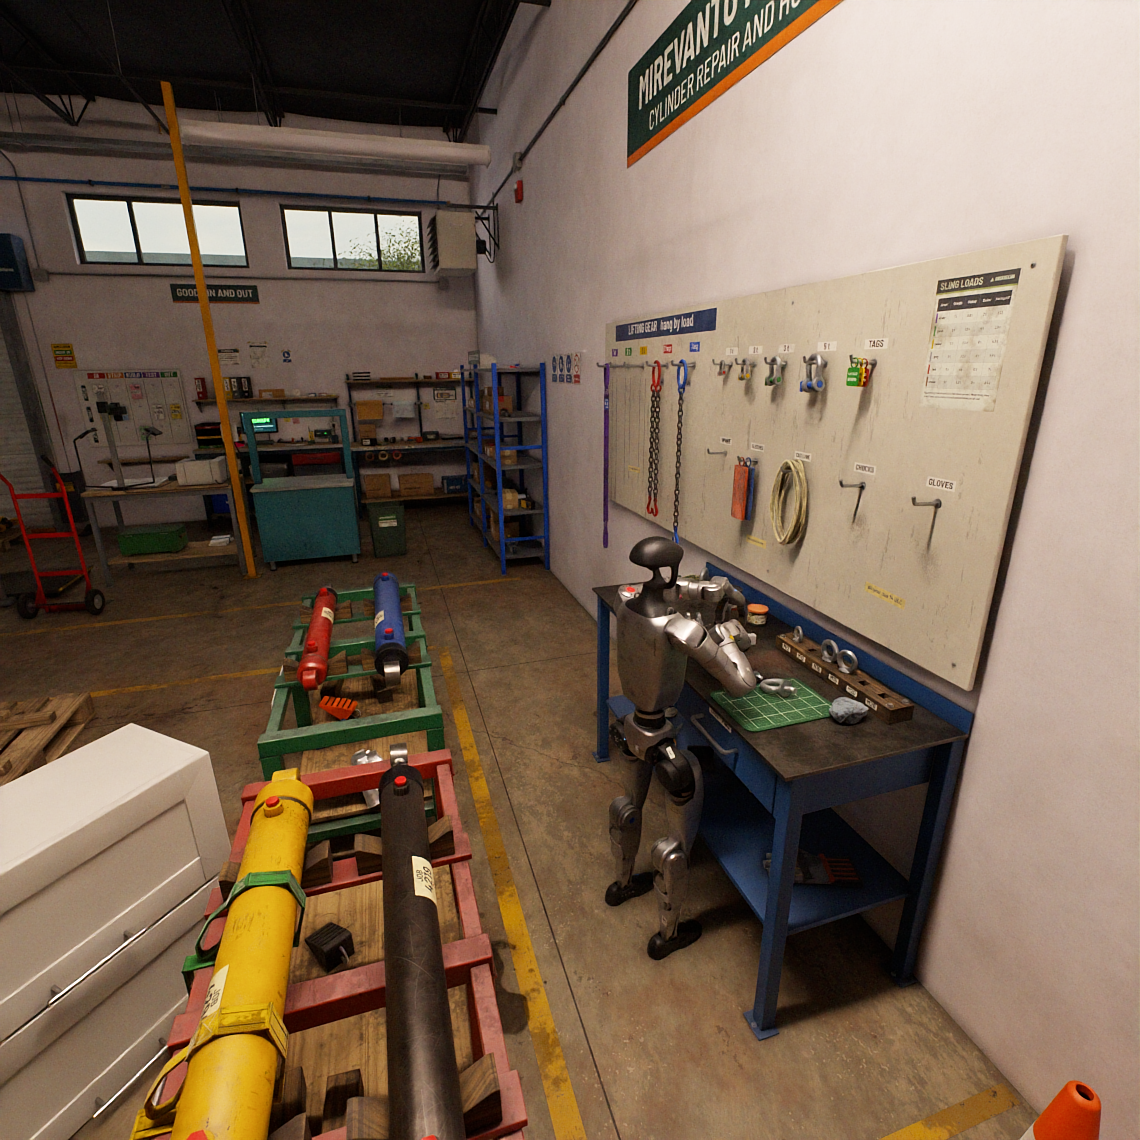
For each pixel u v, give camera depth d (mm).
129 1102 1528
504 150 5605
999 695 1478
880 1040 1656
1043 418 1313
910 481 1611
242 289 7044
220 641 4178
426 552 6165
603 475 3662
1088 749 1293
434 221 6058
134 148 6071
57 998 1352
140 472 7276
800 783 1432
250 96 6245
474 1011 1291
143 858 1546
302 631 2884
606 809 2548
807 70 1868
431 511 7945
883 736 1559
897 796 1827
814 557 2010
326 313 7375
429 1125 859
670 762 1709
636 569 3607
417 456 8184
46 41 5131
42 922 1352
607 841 2375
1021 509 1380
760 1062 1608
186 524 7420
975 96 1378
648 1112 1502
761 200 2148
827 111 1809
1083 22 1159
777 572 2213
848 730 1586
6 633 4338
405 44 5267
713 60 2325
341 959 1642
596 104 3459
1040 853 1417
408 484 7758
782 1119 1483
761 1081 1565
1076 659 1298
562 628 4329
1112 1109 1313
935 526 1551
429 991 1053
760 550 2300
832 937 1961
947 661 1558
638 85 2936
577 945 1946
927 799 1655
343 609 2958
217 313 7043
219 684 3602
